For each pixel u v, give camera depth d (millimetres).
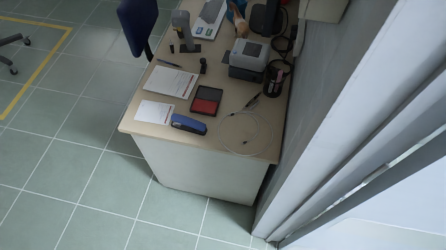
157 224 1584
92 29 2446
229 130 1046
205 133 1030
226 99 1121
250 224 1586
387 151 494
